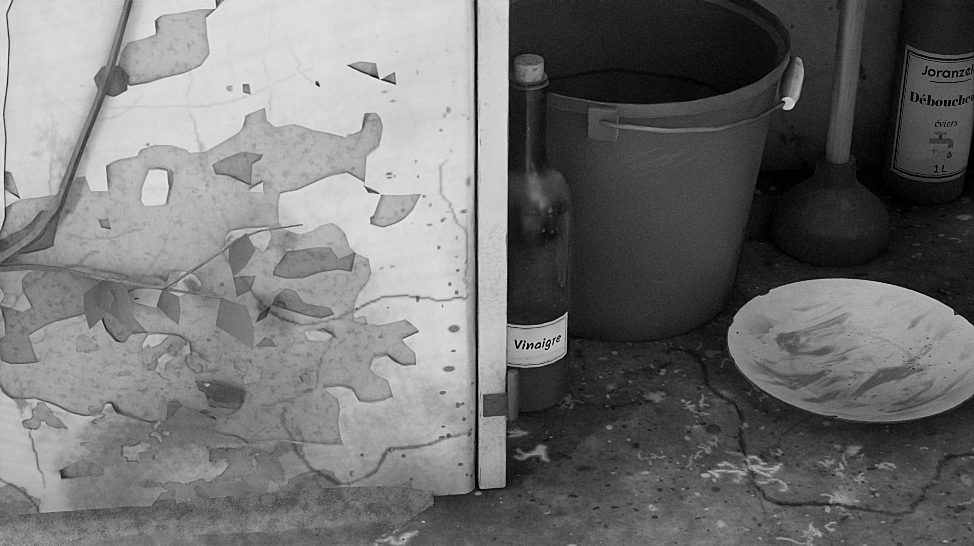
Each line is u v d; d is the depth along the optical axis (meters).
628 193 1.558
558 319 1.531
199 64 1.266
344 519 1.445
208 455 1.430
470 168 1.333
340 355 1.401
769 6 1.829
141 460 1.425
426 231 1.353
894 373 1.611
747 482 1.492
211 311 1.367
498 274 1.381
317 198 1.328
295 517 1.445
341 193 1.329
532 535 1.437
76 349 1.369
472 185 1.343
